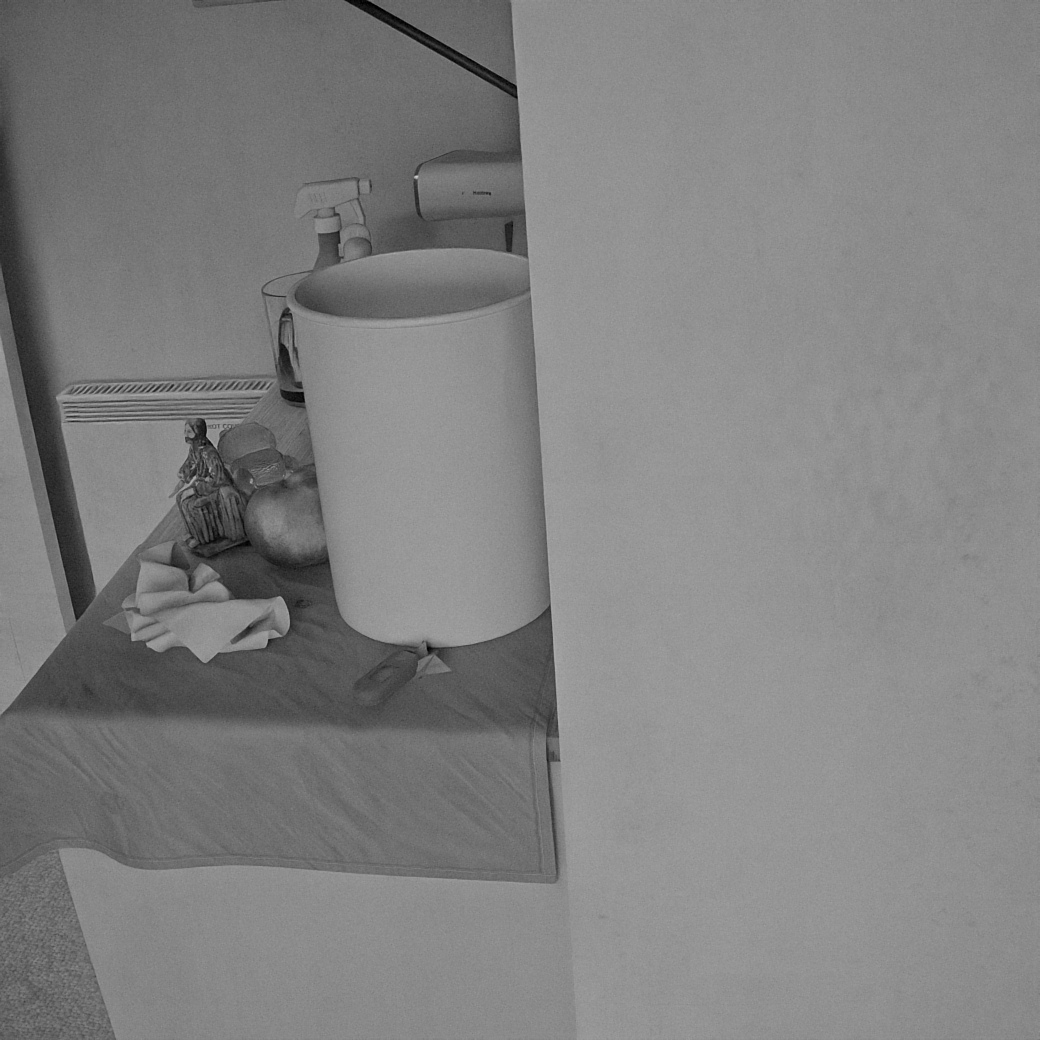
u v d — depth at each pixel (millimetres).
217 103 2236
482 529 1078
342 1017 1170
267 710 1053
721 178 592
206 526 1292
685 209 600
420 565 1083
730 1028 805
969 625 667
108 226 2357
